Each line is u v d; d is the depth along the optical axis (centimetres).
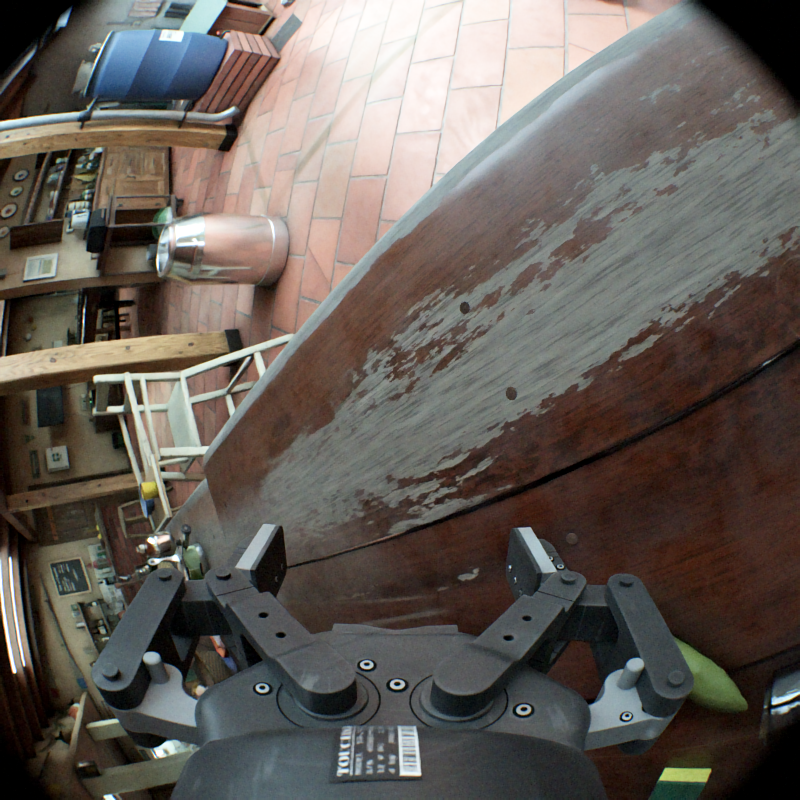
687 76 15.4
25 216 229.3
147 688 7.1
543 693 7.1
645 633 8.2
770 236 15.5
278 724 6.4
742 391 19.5
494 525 35.6
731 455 20.5
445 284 36.1
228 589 11.0
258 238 183.0
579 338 28.2
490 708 6.9
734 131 14.6
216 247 169.7
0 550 288.3
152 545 89.2
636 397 25.6
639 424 25.6
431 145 127.3
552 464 31.0
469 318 34.8
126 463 596.3
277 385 57.9
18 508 290.0
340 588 53.9
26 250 250.3
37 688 270.8
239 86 200.7
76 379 176.8
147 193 312.0
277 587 14.8
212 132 219.6
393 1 121.5
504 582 35.3
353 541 50.1
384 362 42.6
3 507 267.6
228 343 233.8
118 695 6.0
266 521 66.4
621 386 26.3
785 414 17.0
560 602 10.4
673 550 24.0
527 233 29.7
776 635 15.9
